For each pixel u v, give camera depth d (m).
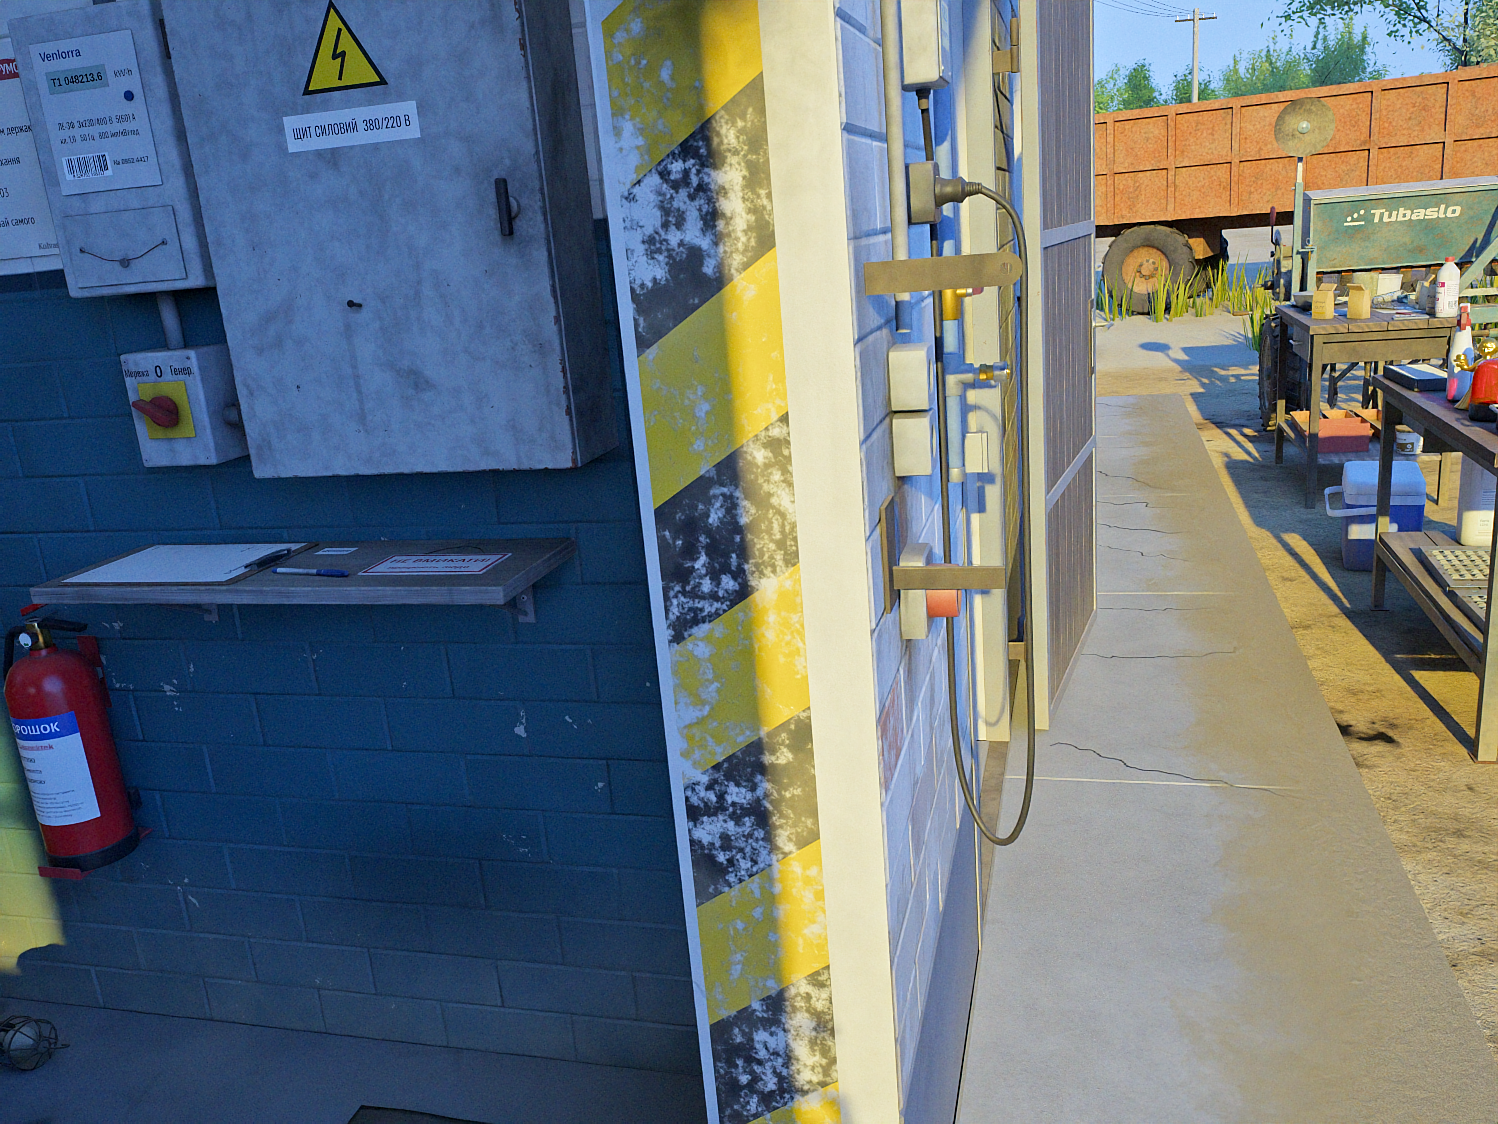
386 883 2.187
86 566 2.160
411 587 1.687
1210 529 5.192
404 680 2.051
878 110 1.322
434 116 1.578
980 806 2.992
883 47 1.304
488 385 1.667
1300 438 5.761
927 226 1.738
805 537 1.259
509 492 1.898
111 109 1.762
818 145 1.144
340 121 1.613
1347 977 2.238
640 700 1.943
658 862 2.022
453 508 1.933
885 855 1.344
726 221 1.187
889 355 1.369
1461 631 3.141
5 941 2.499
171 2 1.628
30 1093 2.242
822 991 1.413
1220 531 5.149
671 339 1.236
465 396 1.680
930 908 1.709
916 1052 1.547
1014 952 2.402
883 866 1.345
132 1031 2.399
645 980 2.100
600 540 1.881
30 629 2.085
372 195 1.632
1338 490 4.773
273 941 2.303
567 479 1.865
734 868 1.396
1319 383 5.219
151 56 1.724
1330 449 5.414
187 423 1.899
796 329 1.200
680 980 2.080
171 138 1.753
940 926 1.811
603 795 2.012
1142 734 3.308
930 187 1.437
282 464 1.790
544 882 2.094
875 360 1.294
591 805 2.023
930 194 1.439
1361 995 2.186
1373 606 4.076
